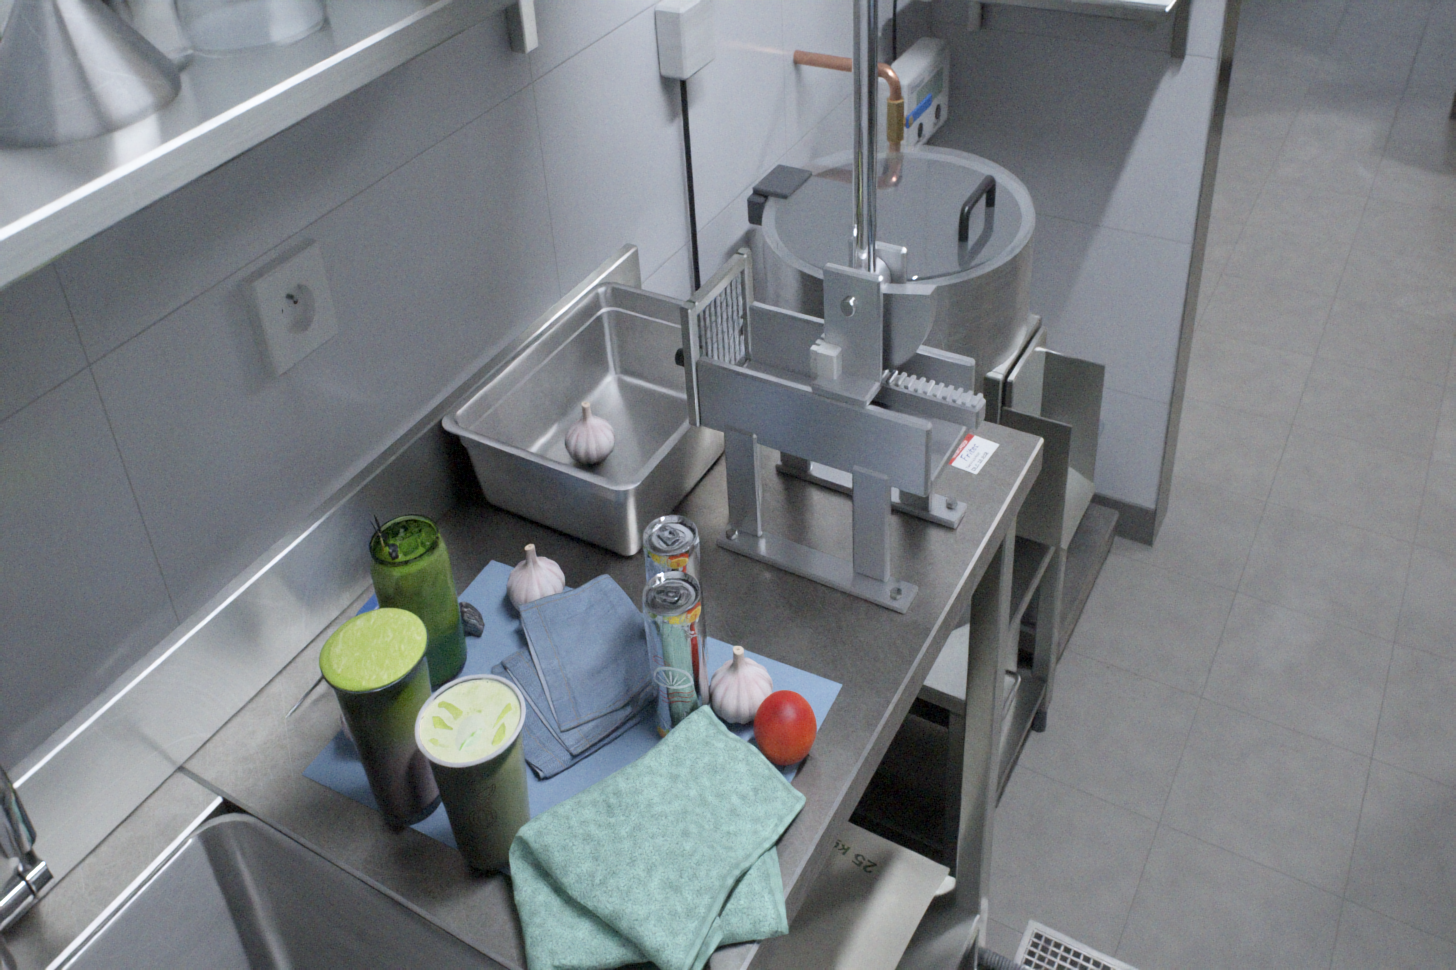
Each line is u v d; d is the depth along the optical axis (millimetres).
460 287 1406
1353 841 2112
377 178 1262
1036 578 1988
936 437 1254
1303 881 2062
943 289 1610
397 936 1047
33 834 784
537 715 1177
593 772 1128
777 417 1254
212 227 1104
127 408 1069
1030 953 2010
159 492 1115
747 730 1152
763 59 1893
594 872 1001
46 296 985
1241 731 2305
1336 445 2916
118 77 756
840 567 1299
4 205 683
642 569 1332
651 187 1700
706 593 1297
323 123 1188
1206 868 2093
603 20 1530
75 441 1033
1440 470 2822
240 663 1206
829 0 2041
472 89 1355
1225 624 2511
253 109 778
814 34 2020
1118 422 2613
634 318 1574
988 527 1344
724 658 1224
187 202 1077
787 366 1363
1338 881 2057
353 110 1216
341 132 1209
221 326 1135
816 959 1596
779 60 1937
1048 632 2210
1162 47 2228
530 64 1429
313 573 1265
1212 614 2534
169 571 1142
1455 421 2952
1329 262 3538
